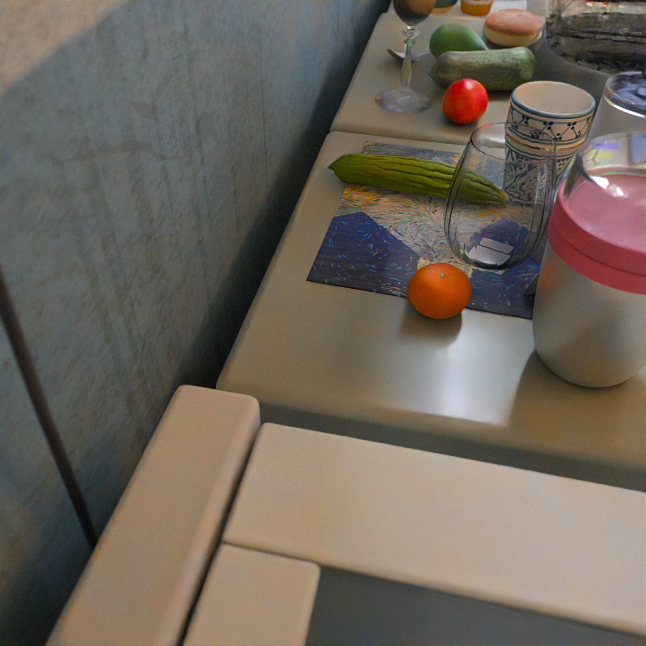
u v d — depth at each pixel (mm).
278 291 582
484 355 527
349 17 1205
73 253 394
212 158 604
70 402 418
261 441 399
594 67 822
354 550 348
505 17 1002
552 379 509
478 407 487
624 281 405
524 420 479
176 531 347
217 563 342
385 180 687
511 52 870
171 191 523
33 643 423
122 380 488
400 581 340
